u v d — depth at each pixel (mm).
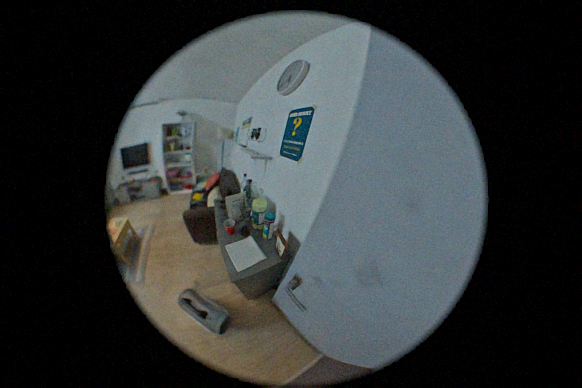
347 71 205
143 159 749
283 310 604
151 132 687
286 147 559
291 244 646
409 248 97
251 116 1006
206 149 1951
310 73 326
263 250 617
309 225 504
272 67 579
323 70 272
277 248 615
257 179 938
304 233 538
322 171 410
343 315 186
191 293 417
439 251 56
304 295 324
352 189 169
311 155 439
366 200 152
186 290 407
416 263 83
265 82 702
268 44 254
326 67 255
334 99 296
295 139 496
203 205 1185
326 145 375
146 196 967
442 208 59
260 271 489
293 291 387
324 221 224
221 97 1319
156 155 1037
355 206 168
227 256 493
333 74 251
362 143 141
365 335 114
